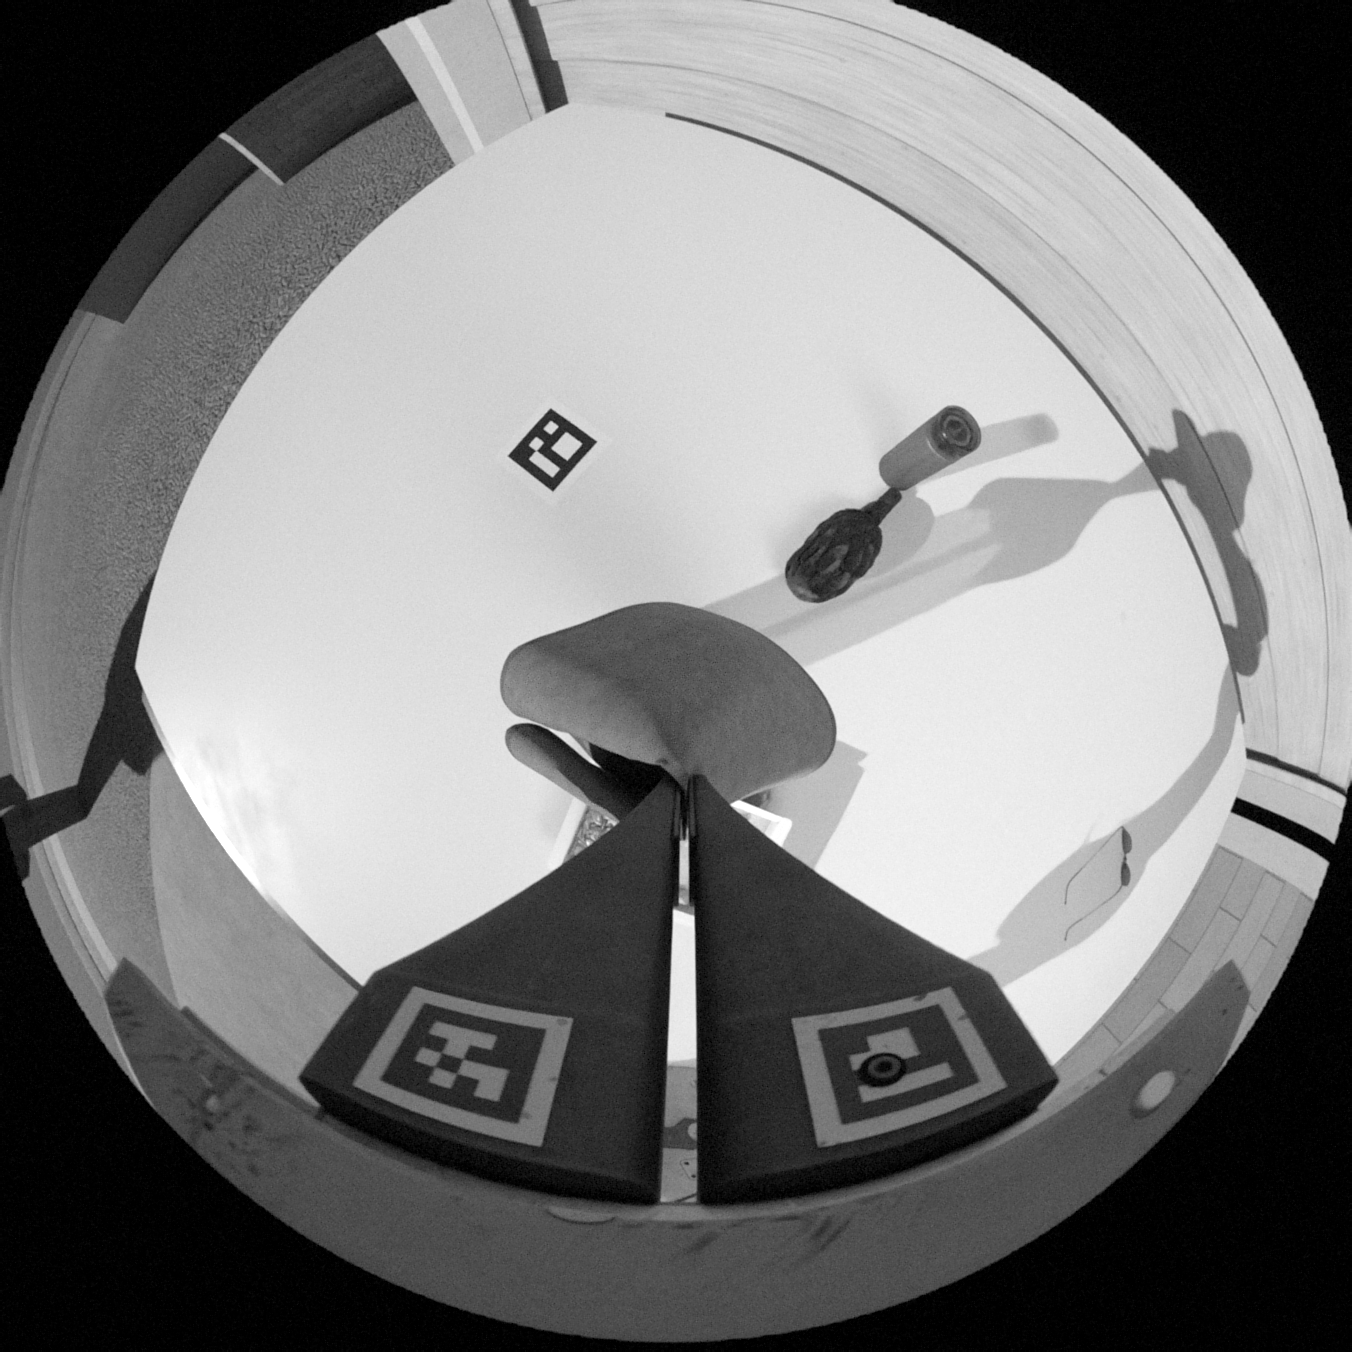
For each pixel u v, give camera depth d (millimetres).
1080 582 424
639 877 76
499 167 399
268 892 474
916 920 451
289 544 439
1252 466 215
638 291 416
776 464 426
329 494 435
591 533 433
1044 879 446
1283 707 310
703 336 419
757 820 416
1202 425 299
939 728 437
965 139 226
